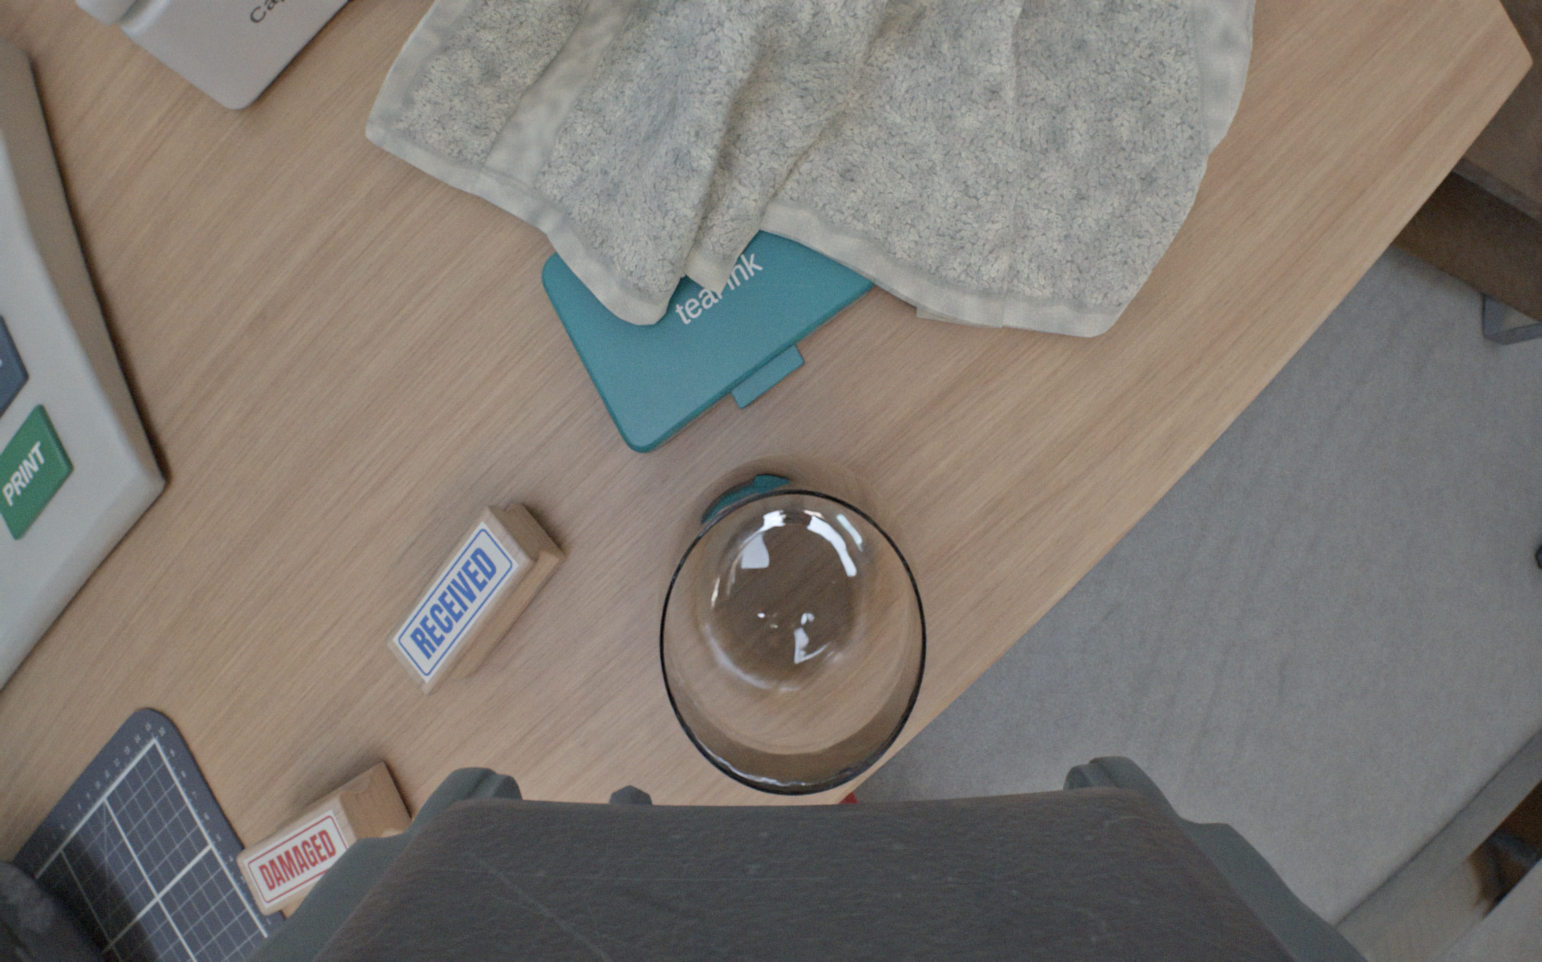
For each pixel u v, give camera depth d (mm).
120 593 300
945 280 291
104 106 303
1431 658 1226
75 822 295
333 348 304
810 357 308
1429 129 316
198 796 297
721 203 273
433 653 257
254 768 301
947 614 307
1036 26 288
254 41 273
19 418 266
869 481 308
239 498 302
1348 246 314
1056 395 309
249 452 303
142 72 303
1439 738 1225
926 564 308
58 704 298
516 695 304
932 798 1205
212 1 241
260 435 303
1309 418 1226
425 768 302
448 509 304
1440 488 1231
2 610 275
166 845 296
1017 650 1210
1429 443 1232
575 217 287
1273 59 314
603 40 270
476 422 305
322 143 305
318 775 301
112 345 293
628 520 306
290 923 74
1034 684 1210
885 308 309
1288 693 1219
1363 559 1225
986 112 277
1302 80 314
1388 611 1225
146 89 303
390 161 306
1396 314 1234
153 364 302
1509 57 318
